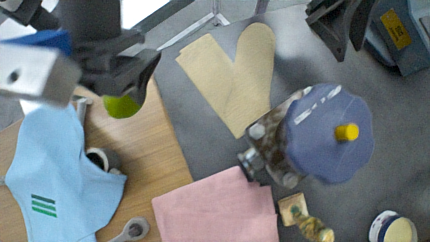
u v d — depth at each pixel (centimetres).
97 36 13.5
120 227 31.3
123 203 31.9
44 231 30.9
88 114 34.2
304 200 31.2
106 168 27.0
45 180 31.4
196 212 29.9
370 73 34.0
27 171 30.9
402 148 31.7
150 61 18.1
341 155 14.4
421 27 24.9
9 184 30.4
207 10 135.2
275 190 31.6
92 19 12.5
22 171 30.8
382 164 31.5
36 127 33.7
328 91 15.4
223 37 35.6
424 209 29.7
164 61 35.2
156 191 32.1
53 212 31.5
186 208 30.1
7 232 31.1
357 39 24.7
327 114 14.9
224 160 32.5
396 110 32.8
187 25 133.8
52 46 9.9
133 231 27.7
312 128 14.9
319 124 14.9
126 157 33.0
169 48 35.5
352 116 14.9
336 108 15.1
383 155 31.7
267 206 30.7
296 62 34.6
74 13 11.7
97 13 12.5
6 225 31.3
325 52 34.7
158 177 32.4
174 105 34.0
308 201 31.1
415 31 25.5
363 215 30.3
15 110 129.4
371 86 33.6
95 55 12.3
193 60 34.5
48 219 31.3
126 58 16.2
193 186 31.0
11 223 31.4
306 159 14.7
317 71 34.3
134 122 33.8
